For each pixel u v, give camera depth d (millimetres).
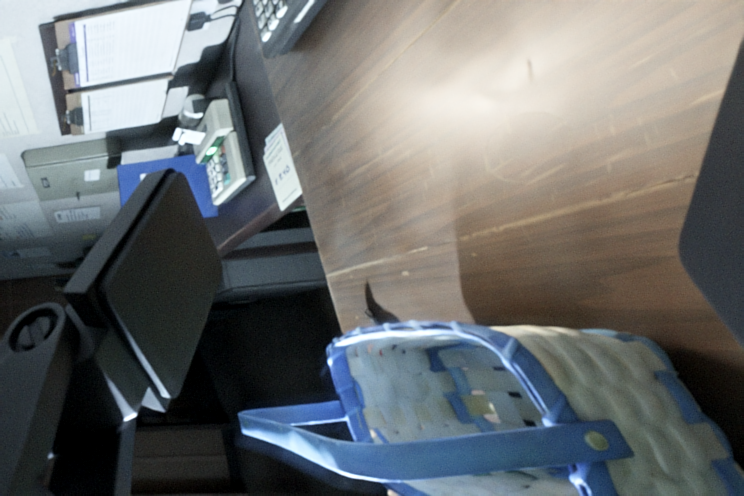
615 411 207
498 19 298
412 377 358
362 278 483
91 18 803
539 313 293
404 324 286
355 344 364
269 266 1590
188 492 3257
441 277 373
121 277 54
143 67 961
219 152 896
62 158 1336
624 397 209
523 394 307
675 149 217
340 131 493
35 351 50
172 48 904
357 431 359
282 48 571
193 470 3350
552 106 270
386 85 412
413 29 372
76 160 1325
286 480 2390
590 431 195
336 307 543
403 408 355
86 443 59
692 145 210
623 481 197
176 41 883
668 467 199
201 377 4254
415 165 387
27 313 60
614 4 234
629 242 239
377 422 358
